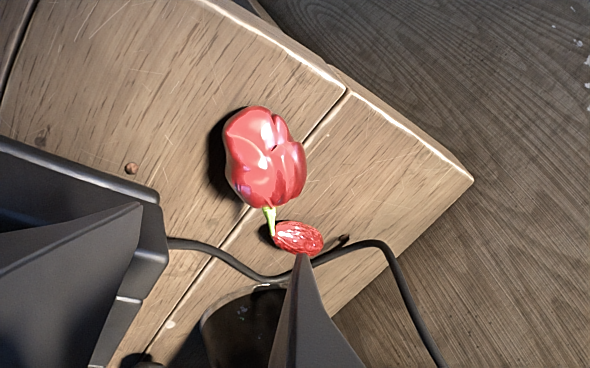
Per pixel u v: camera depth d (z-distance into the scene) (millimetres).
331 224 280
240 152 178
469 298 300
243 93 183
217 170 207
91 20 125
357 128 229
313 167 236
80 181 155
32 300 54
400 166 268
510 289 280
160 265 165
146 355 303
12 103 127
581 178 264
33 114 136
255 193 185
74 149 159
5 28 105
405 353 323
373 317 355
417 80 397
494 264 295
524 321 265
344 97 213
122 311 175
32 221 120
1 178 117
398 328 335
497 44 342
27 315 52
